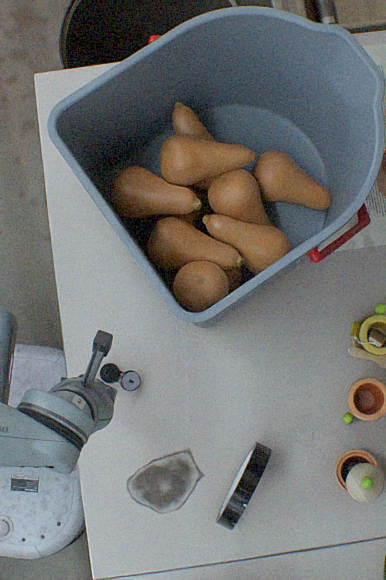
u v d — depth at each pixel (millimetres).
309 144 1327
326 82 1163
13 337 1288
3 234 2231
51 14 2335
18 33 2326
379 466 1251
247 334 1283
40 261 2220
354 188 1127
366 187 1048
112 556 1229
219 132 1331
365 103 1095
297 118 1308
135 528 1236
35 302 2202
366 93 1098
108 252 1303
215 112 1336
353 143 1164
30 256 2222
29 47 2319
